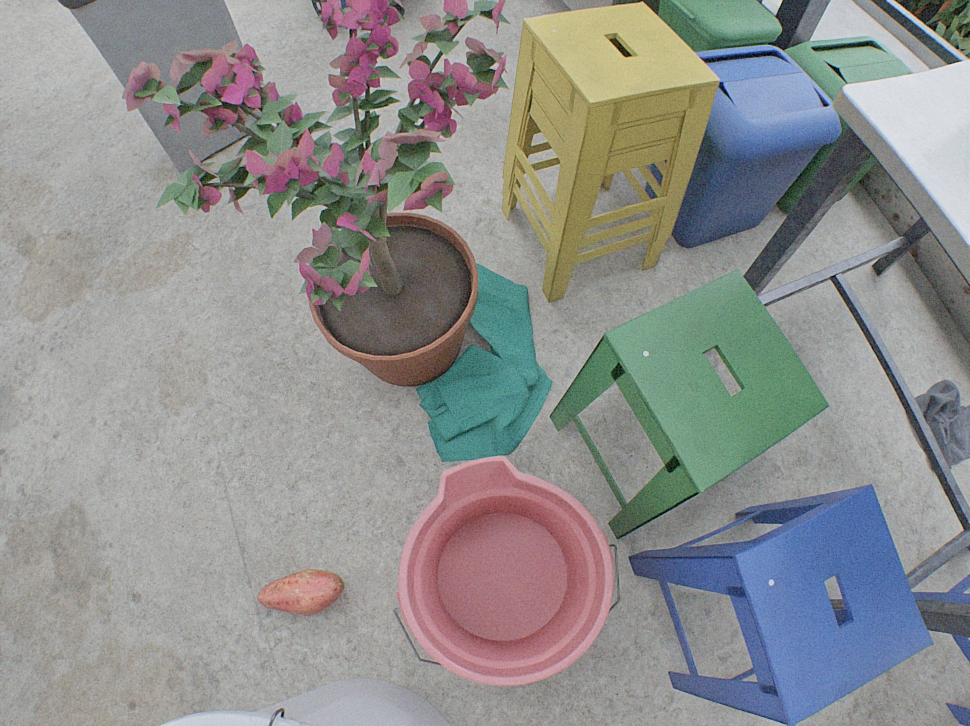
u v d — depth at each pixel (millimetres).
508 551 1030
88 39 1821
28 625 935
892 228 1363
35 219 1406
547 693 924
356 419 1144
